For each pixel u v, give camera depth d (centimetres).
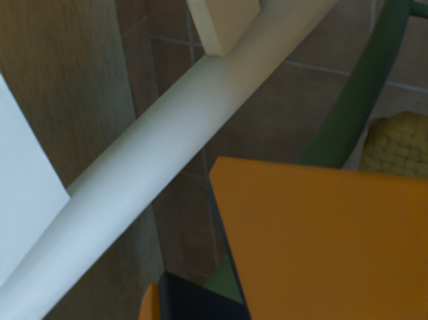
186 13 122.2
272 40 36.1
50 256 25.4
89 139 119.9
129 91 128.6
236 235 5.4
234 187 6.2
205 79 32.9
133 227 142.6
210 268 167.3
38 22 99.7
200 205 153.9
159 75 134.5
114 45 120.2
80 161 118.9
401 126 62.4
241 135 135.0
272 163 5.4
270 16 36.9
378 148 64.4
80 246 26.3
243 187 5.9
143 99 132.4
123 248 140.6
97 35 114.7
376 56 70.0
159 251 156.9
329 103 120.8
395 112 115.7
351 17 108.1
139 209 29.0
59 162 113.2
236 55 34.3
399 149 62.9
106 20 116.0
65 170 115.3
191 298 7.4
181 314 6.8
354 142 61.9
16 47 96.6
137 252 146.9
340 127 61.6
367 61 69.4
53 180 26.4
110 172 28.4
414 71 109.1
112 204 27.7
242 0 35.4
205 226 157.8
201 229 159.2
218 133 137.4
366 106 65.0
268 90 125.0
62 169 114.4
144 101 132.9
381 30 74.0
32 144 25.3
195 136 31.4
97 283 133.9
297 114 125.5
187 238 163.7
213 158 142.5
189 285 7.7
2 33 93.1
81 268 26.5
